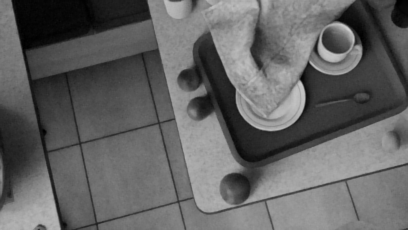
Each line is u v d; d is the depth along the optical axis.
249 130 1.371
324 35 1.405
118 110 2.167
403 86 1.377
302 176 1.343
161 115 2.160
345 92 1.394
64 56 1.990
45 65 2.018
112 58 2.110
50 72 2.083
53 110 2.171
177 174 2.097
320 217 2.048
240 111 1.366
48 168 1.357
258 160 1.335
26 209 1.330
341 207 2.056
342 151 1.358
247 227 2.041
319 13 1.442
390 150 1.324
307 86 1.400
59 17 1.783
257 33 1.425
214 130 1.376
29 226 1.319
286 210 2.056
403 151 1.356
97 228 2.047
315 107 1.385
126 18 1.791
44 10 1.785
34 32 1.771
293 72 1.382
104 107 2.171
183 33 1.447
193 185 1.340
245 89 1.377
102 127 2.150
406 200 2.060
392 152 1.332
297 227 2.039
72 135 2.143
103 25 1.792
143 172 2.101
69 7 1.794
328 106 1.385
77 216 2.060
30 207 1.331
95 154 2.122
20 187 1.344
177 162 2.109
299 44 1.411
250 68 1.372
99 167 2.108
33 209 1.329
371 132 1.370
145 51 2.128
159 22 1.456
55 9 1.788
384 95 1.391
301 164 1.351
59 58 1.995
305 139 1.358
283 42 1.422
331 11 1.442
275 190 1.335
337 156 1.355
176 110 1.391
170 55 1.431
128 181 2.092
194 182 1.342
